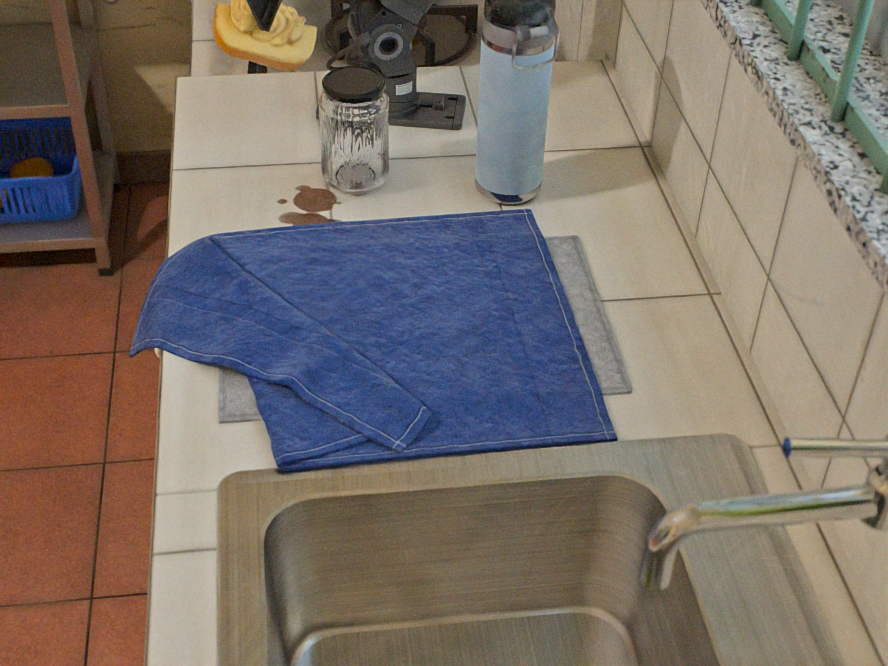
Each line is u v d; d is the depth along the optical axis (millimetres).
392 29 1540
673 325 1342
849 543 1100
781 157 1193
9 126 2717
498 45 1366
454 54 1853
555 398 1242
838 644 1038
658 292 1384
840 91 1096
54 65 2512
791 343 1199
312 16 1947
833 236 1091
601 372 1277
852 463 1084
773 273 1232
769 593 1073
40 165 2704
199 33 2102
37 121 2719
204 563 1084
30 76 2476
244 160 1561
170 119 2845
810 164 1088
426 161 1570
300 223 1463
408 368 1268
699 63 1405
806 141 1093
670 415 1238
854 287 1057
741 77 1282
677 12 1470
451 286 1370
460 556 1216
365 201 1501
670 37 1502
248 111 1649
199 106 1655
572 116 1661
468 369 1269
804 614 1057
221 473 1164
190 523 1117
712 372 1287
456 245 1426
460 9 1887
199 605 1050
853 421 1076
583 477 1175
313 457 1171
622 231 1469
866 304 1037
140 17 2680
